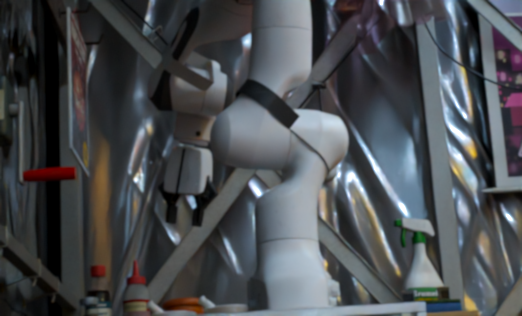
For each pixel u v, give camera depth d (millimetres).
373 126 3365
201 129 2505
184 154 2508
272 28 2021
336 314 1784
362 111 3377
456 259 2891
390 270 3247
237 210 3296
